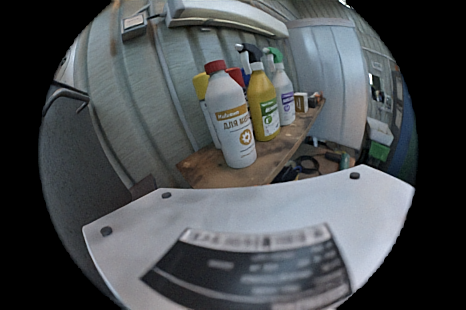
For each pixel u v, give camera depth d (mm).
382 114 561
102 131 175
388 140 460
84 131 91
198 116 340
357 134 1148
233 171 235
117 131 202
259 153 261
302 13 613
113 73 146
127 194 188
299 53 696
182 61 253
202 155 324
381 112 571
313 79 966
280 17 432
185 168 291
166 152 306
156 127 270
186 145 340
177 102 290
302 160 739
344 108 1185
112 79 151
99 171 115
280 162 218
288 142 264
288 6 457
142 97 223
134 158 248
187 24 195
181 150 334
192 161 311
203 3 125
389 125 476
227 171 240
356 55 491
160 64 228
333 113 1275
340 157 562
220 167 257
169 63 234
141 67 191
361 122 1002
